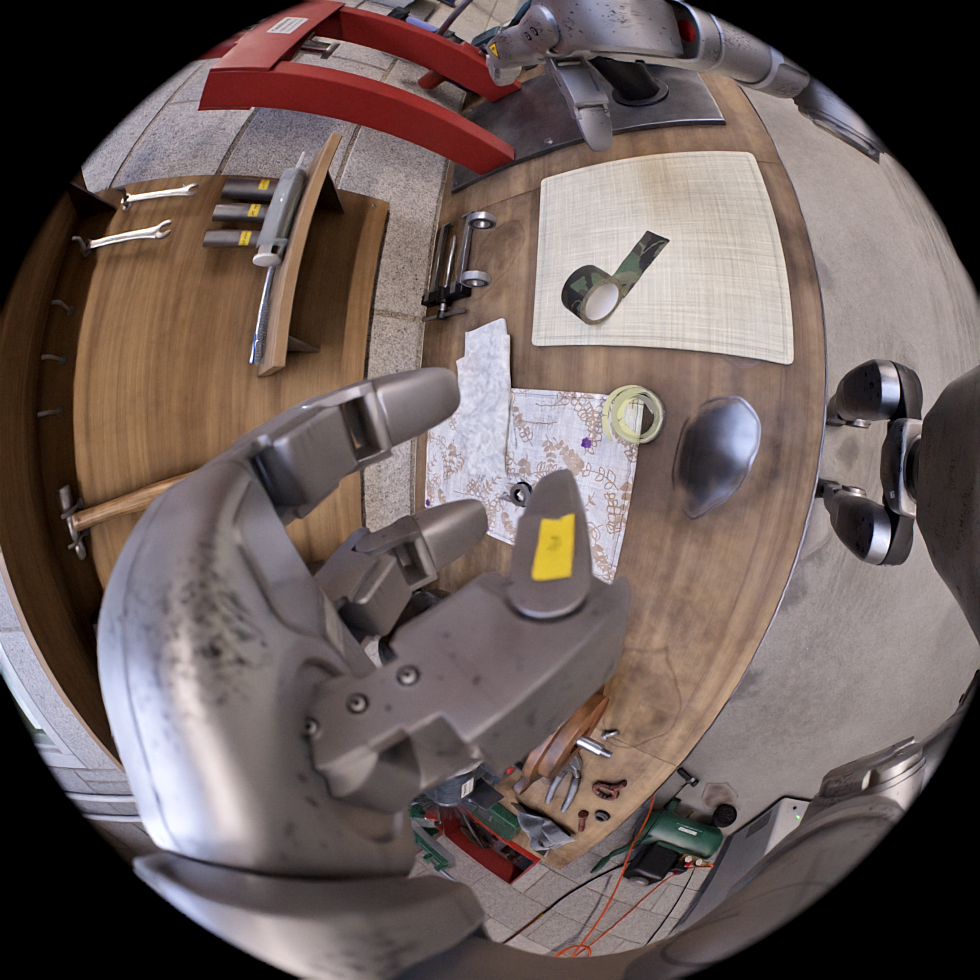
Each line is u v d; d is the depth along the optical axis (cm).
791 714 73.8
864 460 58.1
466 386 48.9
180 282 23.8
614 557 37.8
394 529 12.9
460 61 20.4
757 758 80.7
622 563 37.4
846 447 63.3
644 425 33.6
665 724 33.6
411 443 63.0
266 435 7.2
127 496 23.9
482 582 6.4
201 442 33.7
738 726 91.5
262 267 32.5
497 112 34.5
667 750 33.0
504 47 6.5
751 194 17.0
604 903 57.9
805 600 76.8
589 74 7.8
